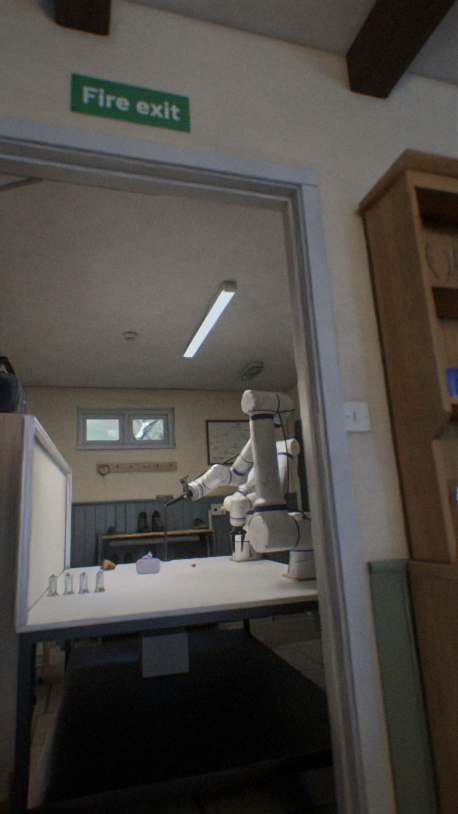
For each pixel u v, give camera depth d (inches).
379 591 48.39
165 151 53.14
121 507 183.27
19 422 86.22
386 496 51.53
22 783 55.55
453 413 50.97
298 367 56.99
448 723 43.40
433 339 47.05
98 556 164.41
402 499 52.02
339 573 47.91
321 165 60.02
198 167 54.03
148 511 185.82
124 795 57.71
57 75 52.09
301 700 81.77
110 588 86.69
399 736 45.48
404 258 51.42
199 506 192.02
